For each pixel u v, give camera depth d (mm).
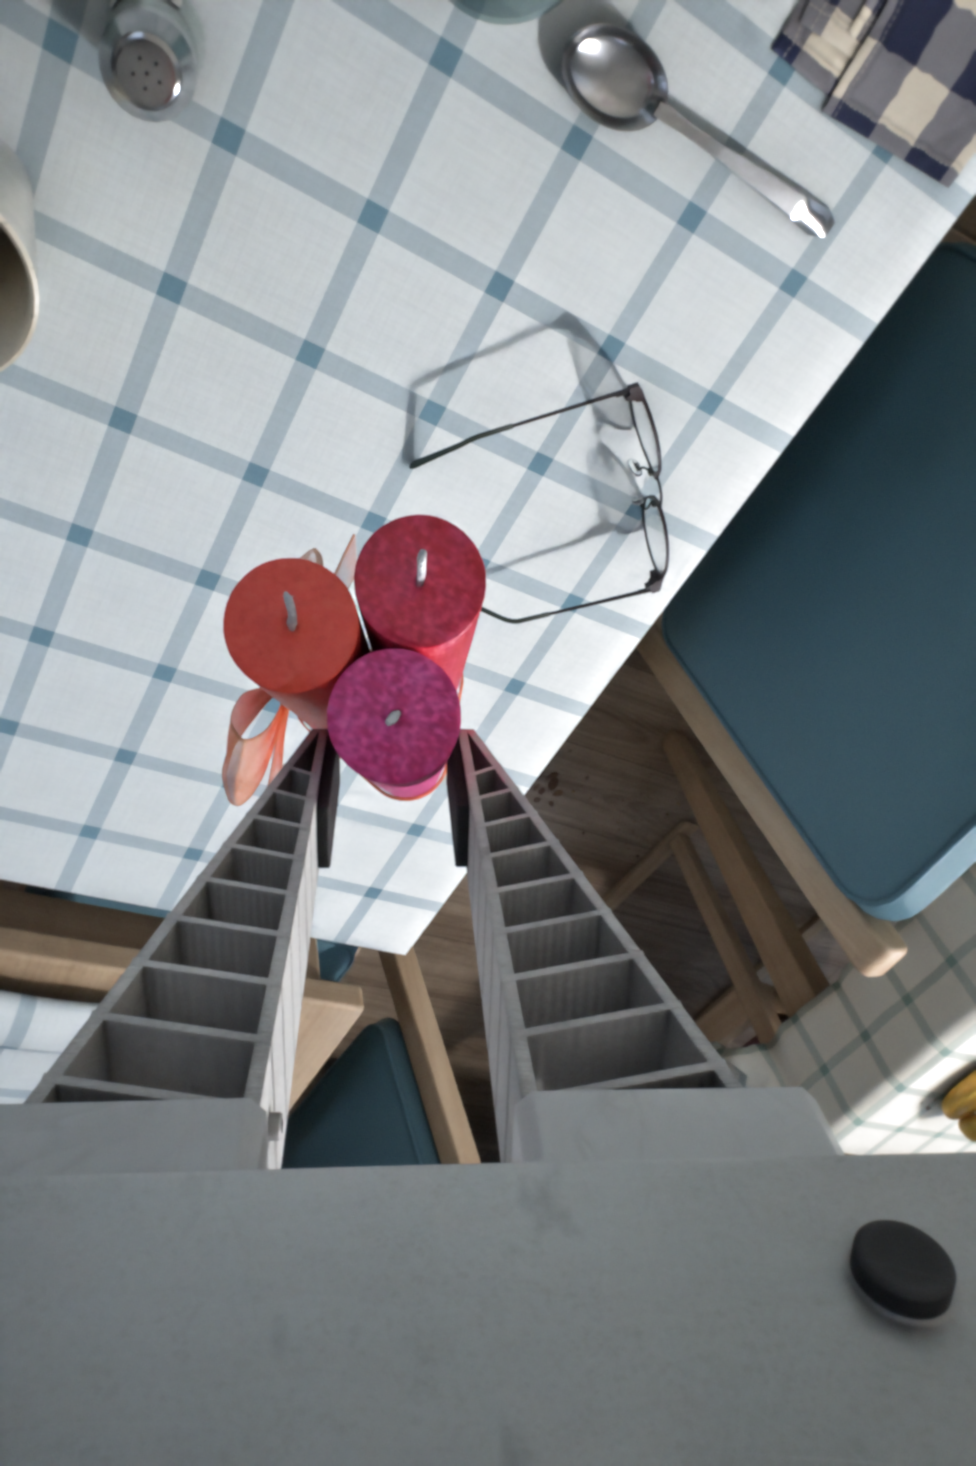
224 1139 87
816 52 510
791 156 539
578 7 479
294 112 484
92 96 465
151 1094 97
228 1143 87
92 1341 61
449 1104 1191
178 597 634
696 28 494
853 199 560
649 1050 112
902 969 1277
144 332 533
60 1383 59
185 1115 90
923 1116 1314
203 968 116
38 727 675
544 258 548
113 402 552
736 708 860
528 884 136
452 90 491
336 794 183
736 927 2289
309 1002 927
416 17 470
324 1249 67
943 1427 58
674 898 2180
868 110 530
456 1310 63
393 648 168
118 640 645
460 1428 57
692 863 1962
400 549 162
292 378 562
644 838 2037
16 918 891
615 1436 57
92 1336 61
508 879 146
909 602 727
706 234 556
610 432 619
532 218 534
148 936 946
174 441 572
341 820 782
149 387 551
